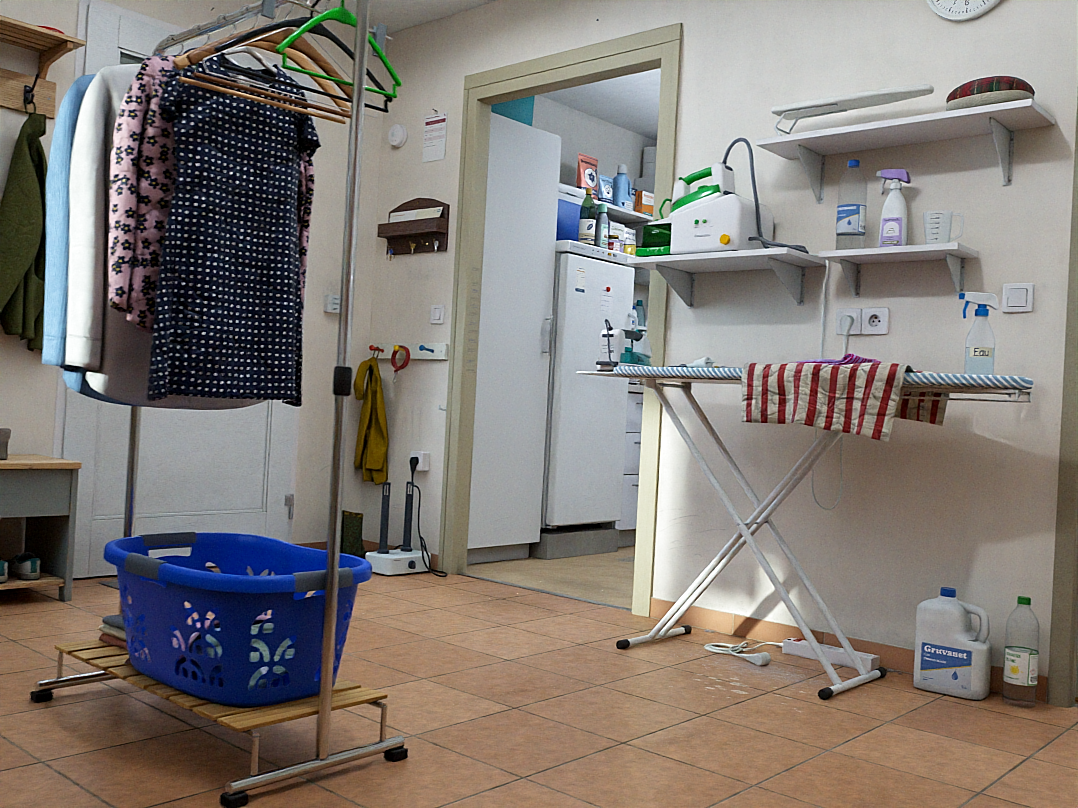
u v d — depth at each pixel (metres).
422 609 3.630
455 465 4.401
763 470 3.433
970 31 3.038
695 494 3.606
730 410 3.526
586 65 4.006
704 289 3.616
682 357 3.666
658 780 2.069
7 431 3.353
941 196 3.075
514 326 4.780
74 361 2.180
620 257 5.264
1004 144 2.913
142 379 2.282
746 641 3.395
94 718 2.263
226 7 4.216
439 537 4.443
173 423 4.103
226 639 1.947
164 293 2.110
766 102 3.482
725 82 3.594
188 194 2.152
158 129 2.168
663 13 3.783
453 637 3.225
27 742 2.091
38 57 3.669
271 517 4.446
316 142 2.361
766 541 3.415
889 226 3.069
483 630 3.347
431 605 3.709
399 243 4.701
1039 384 2.872
